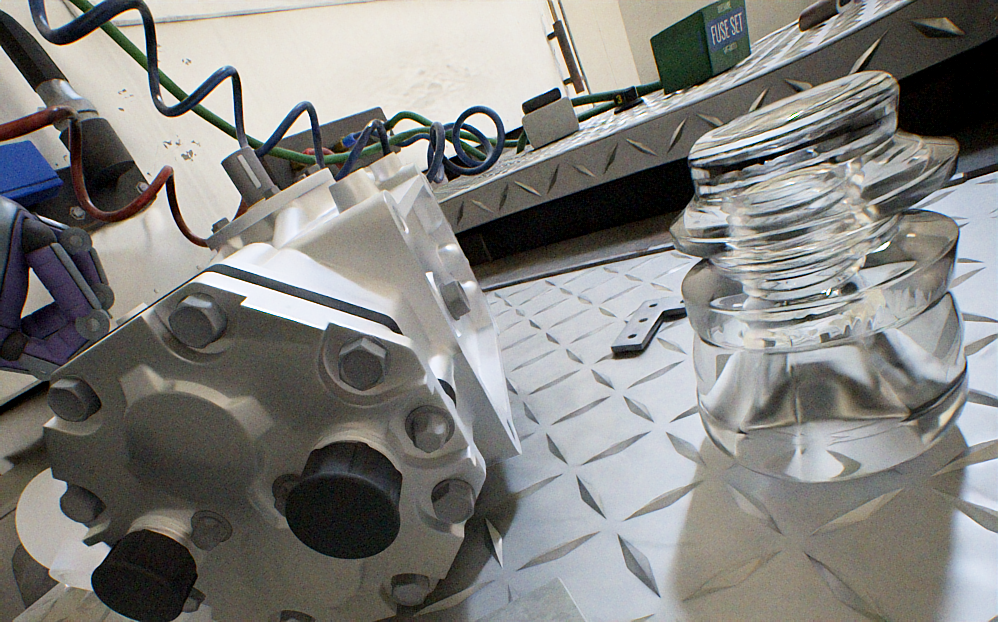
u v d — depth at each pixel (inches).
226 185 33.13
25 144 21.83
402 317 6.24
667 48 21.74
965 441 5.53
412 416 5.67
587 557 6.89
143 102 29.02
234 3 32.81
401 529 6.37
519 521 8.16
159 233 30.01
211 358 5.15
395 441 5.76
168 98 30.08
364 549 5.28
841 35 13.32
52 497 11.59
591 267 17.68
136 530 6.17
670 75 22.41
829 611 4.72
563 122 27.44
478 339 11.99
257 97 34.54
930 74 14.17
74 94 23.25
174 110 21.31
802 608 4.88
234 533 6.45
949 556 4.60
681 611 5.54
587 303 14.82
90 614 12.29
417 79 46.39
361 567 6.64
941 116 13.80
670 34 21.29
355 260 6.50
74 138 20.70
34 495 12.07
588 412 9.93
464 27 51.58
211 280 4.93
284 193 8.68
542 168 20.71
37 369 11.78
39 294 25.44
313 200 9.19
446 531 6.44
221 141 32.73
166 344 4.98
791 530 5.69
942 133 14.00
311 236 6.52
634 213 22.07
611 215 22.73
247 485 5.82
